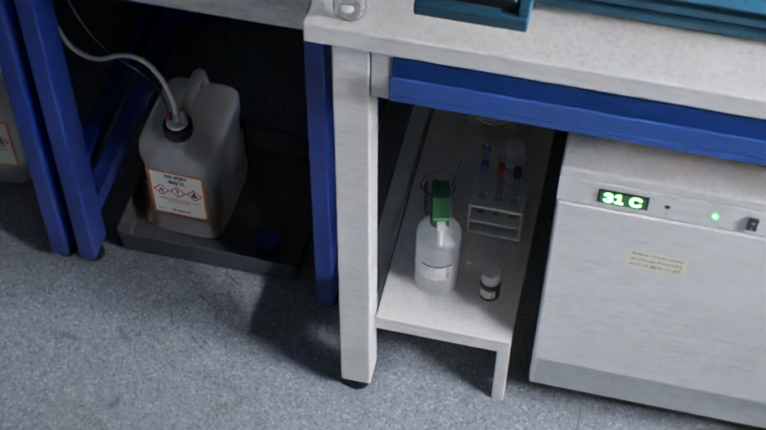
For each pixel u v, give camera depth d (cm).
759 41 177.6
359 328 232.8
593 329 225.2
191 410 246.0
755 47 177.0
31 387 248.8
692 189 195.7
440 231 224.4
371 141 198.6
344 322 232.5
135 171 278.2
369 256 217.4
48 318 257.5
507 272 241.6
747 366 223.2
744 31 174.6
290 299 260.0
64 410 246.0
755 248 201.7
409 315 236.4
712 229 200.9
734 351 221.1
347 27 179.1
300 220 270.3
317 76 211.3
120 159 266.5
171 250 263.0
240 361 252.0
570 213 205.1
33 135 237.9
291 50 297.9
